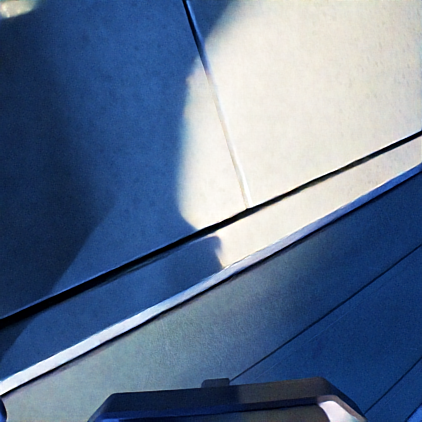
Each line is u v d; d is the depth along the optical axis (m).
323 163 0.293
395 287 0.544
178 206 0.235
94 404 0.340
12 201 0.192
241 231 0.256
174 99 0.237
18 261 0.192
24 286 0.192
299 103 0.285
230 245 0.251
